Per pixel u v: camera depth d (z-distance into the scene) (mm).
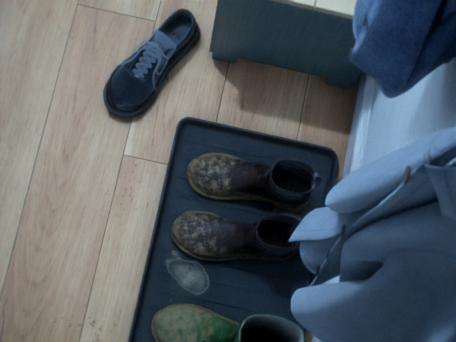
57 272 2141
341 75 2203
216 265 2167
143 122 2238
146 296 2138
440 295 1003
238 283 2161
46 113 2224
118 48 2275
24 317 2111
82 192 2188
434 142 859
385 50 1293
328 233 1244
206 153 2226
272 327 1942
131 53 2275
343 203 1009
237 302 2151
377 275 1040
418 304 1072
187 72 2275
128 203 2190
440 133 881
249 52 2183
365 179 959
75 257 2152
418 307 1077
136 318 2109
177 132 2206
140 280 2151
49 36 2269
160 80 2240
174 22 2258
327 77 2235
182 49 2243
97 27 2284
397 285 1040
